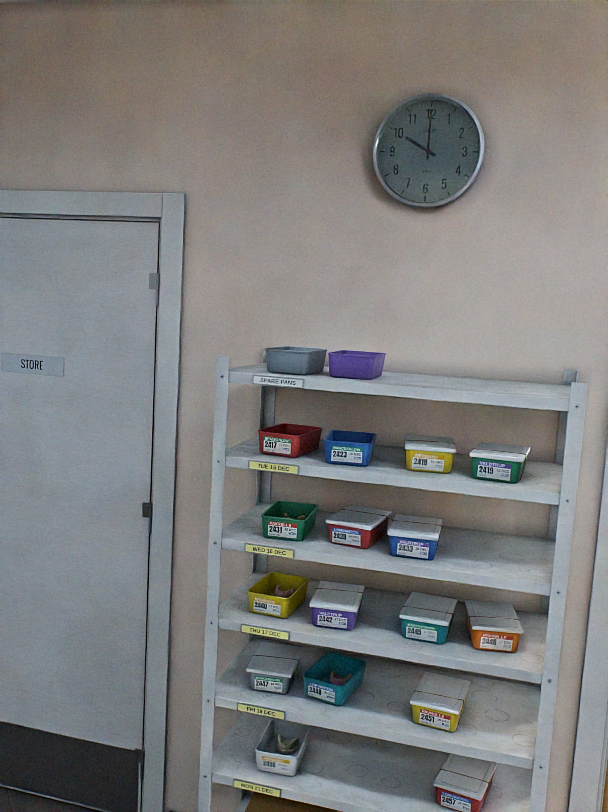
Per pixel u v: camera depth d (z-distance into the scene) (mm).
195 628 2605
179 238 2458
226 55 2369
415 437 2117
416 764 2273
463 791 2047
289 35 2311
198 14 2379
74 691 2760
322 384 1977
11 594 2788
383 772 2225
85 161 2531
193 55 2397
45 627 2764
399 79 2241
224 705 2149
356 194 2308
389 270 2306
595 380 2185
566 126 2136
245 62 2355
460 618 2217
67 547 2705
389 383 1964
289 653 2287
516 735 2039
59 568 2723
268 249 2398
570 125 2133
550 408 1835
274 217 2383
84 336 2600
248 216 2404
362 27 2253
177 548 2591
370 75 2261
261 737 2254
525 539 2243
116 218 2522
